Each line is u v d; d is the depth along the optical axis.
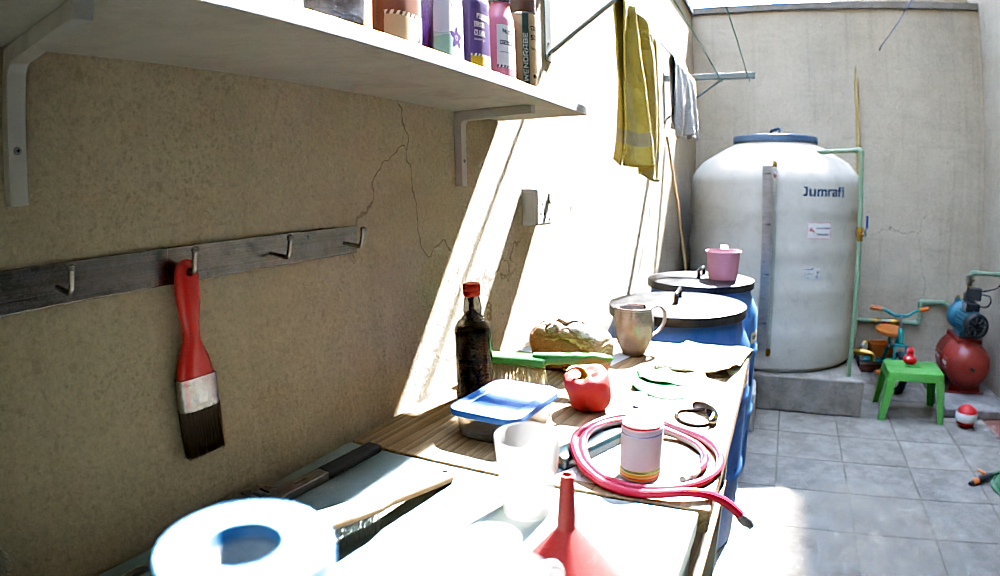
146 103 0.537
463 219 1.145
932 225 3.298
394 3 0.730
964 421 2.413
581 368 0.943
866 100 3.378
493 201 1.255
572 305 1.739
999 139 2.789
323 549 0.175
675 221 3.269
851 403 2.744
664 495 0.650
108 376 0.515
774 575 1.596
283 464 0.741
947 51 3.073
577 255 1.758
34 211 0.439
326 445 0.819
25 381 0.435
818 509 1.938
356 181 0.856
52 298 0.457
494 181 1.254
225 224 0.646
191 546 0.170
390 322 0.950
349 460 0.757
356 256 0.866
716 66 3.790
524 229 1.405
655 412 0.937
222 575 0.156
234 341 0.666
